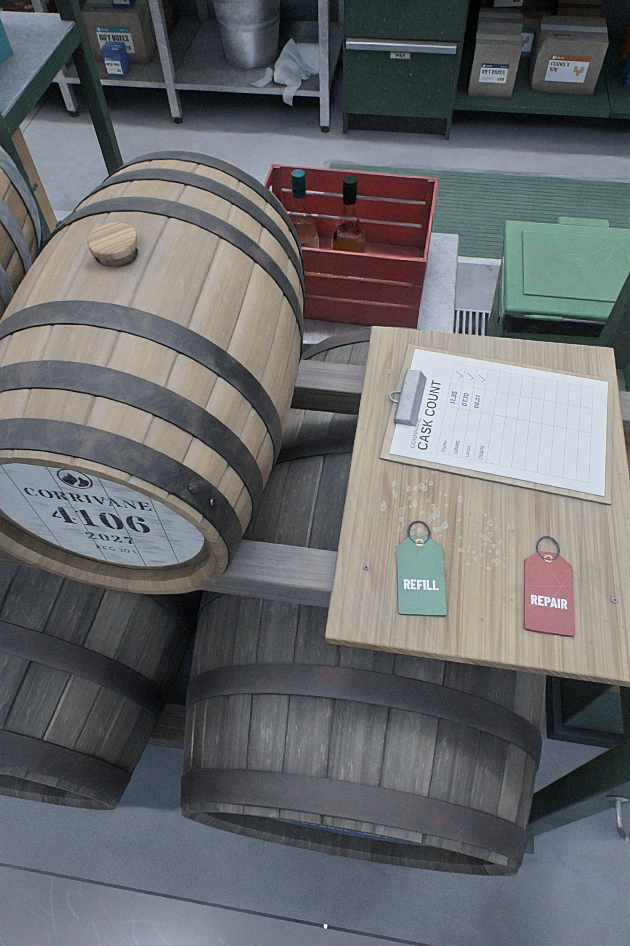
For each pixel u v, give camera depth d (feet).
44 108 10.291
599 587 2.741
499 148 9.365
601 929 4.371
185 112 10.117
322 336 5.063
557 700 4.993
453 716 3.006
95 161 9.454
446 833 2.845
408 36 8.419
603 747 4.971
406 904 4.475
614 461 3.083
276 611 3.289
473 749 3.009
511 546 2.855
